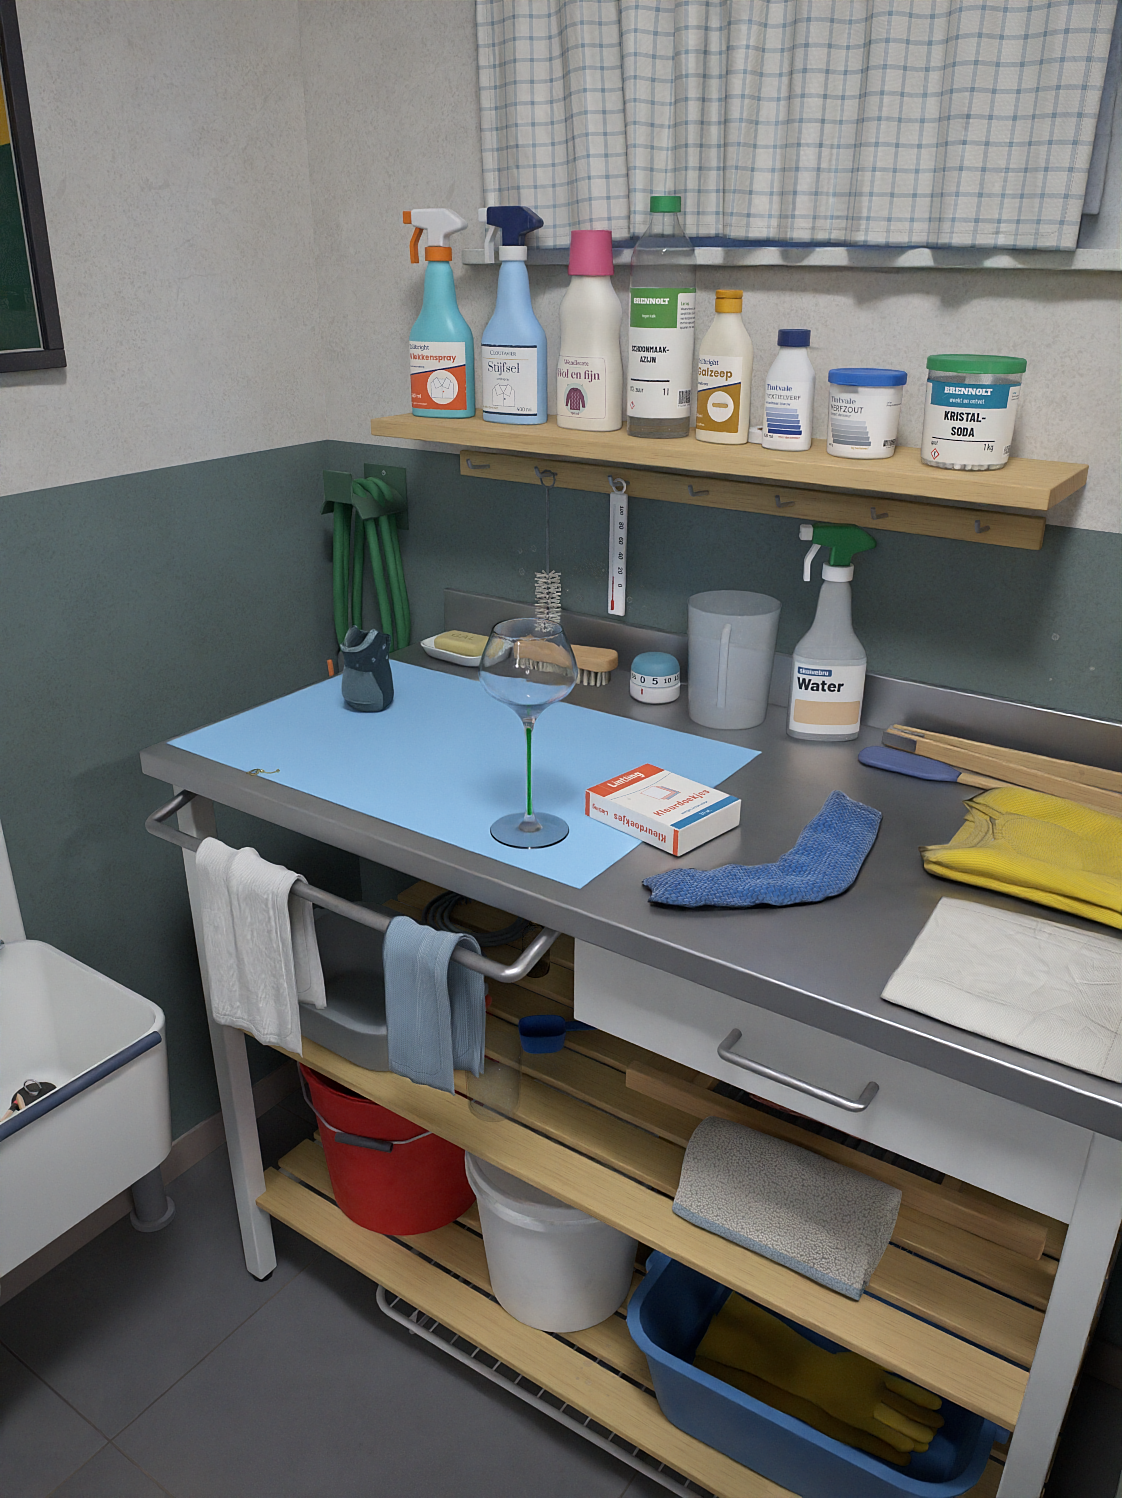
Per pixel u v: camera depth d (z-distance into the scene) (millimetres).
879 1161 1255
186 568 1685
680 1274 1417
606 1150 1315
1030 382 1224
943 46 1128
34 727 1538
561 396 1440
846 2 1169
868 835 1152
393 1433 1512
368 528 1760
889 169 1176
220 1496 1429
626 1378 1590
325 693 1561
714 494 1473
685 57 1257
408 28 1521
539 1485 1446
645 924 1021
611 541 1556
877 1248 1132
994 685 1356
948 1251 1175
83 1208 1336
